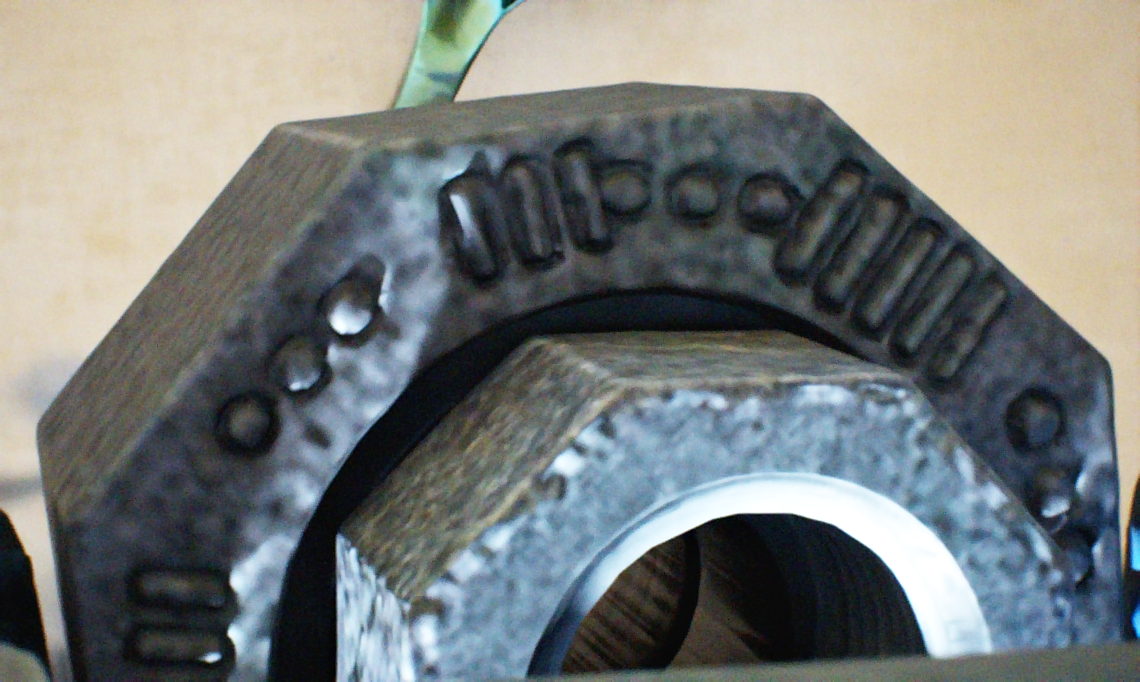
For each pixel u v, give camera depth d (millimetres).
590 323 117
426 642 97
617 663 136
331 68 413
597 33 415
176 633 108
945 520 103
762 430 100
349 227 107
